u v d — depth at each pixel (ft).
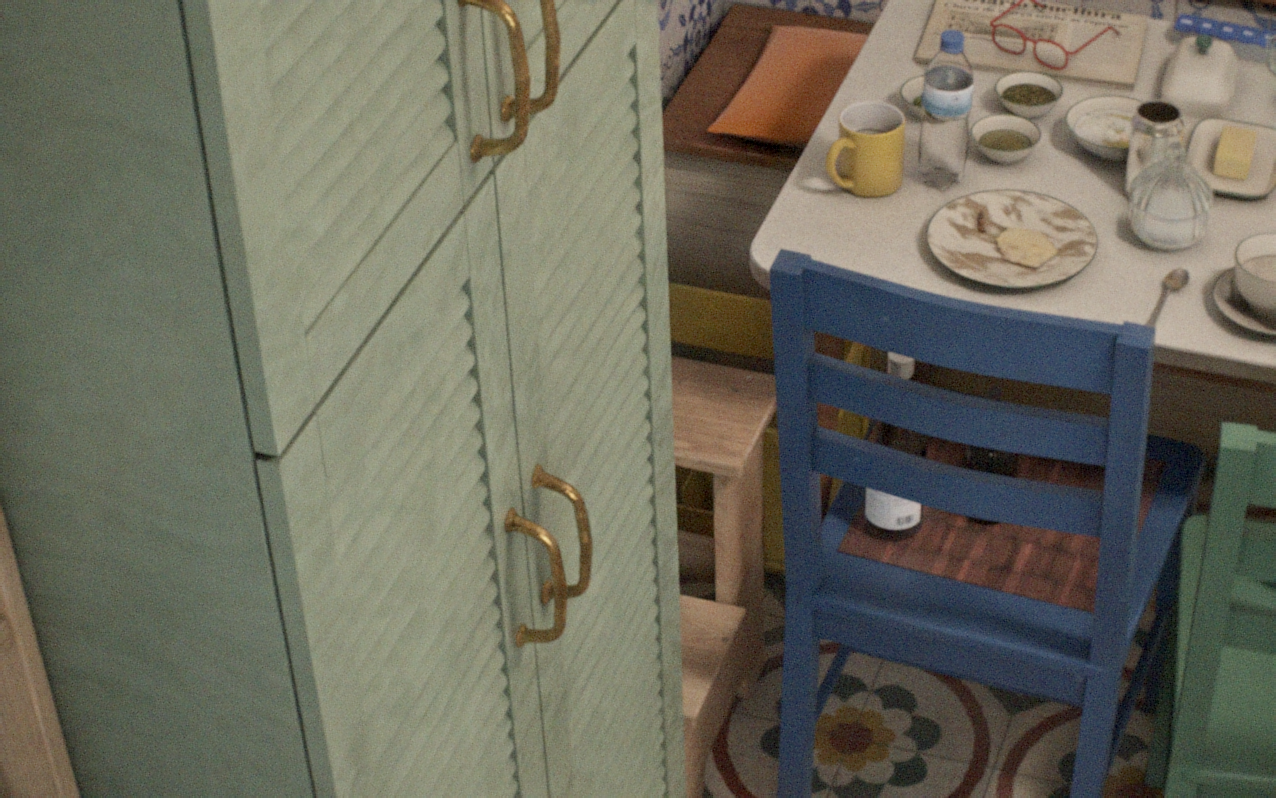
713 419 10.017
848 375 8.529
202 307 4.845
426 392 5.775
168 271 4.819
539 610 6.841
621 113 6.762
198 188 4.658
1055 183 9.827
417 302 5.597
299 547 5.215
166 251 4.788
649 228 7.166
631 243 7.105
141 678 5.651
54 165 4.757
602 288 6.930
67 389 5.137
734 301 12.000
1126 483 8.306
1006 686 10.092
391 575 5.774
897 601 9.322
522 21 5.920
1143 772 10.551
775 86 12.049
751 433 9.935
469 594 6.328
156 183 4.688
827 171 9.668
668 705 8.356
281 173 4.805
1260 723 8.705
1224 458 7.479
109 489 5.282
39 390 5.172
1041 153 10.011
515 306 6.215
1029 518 8.617
